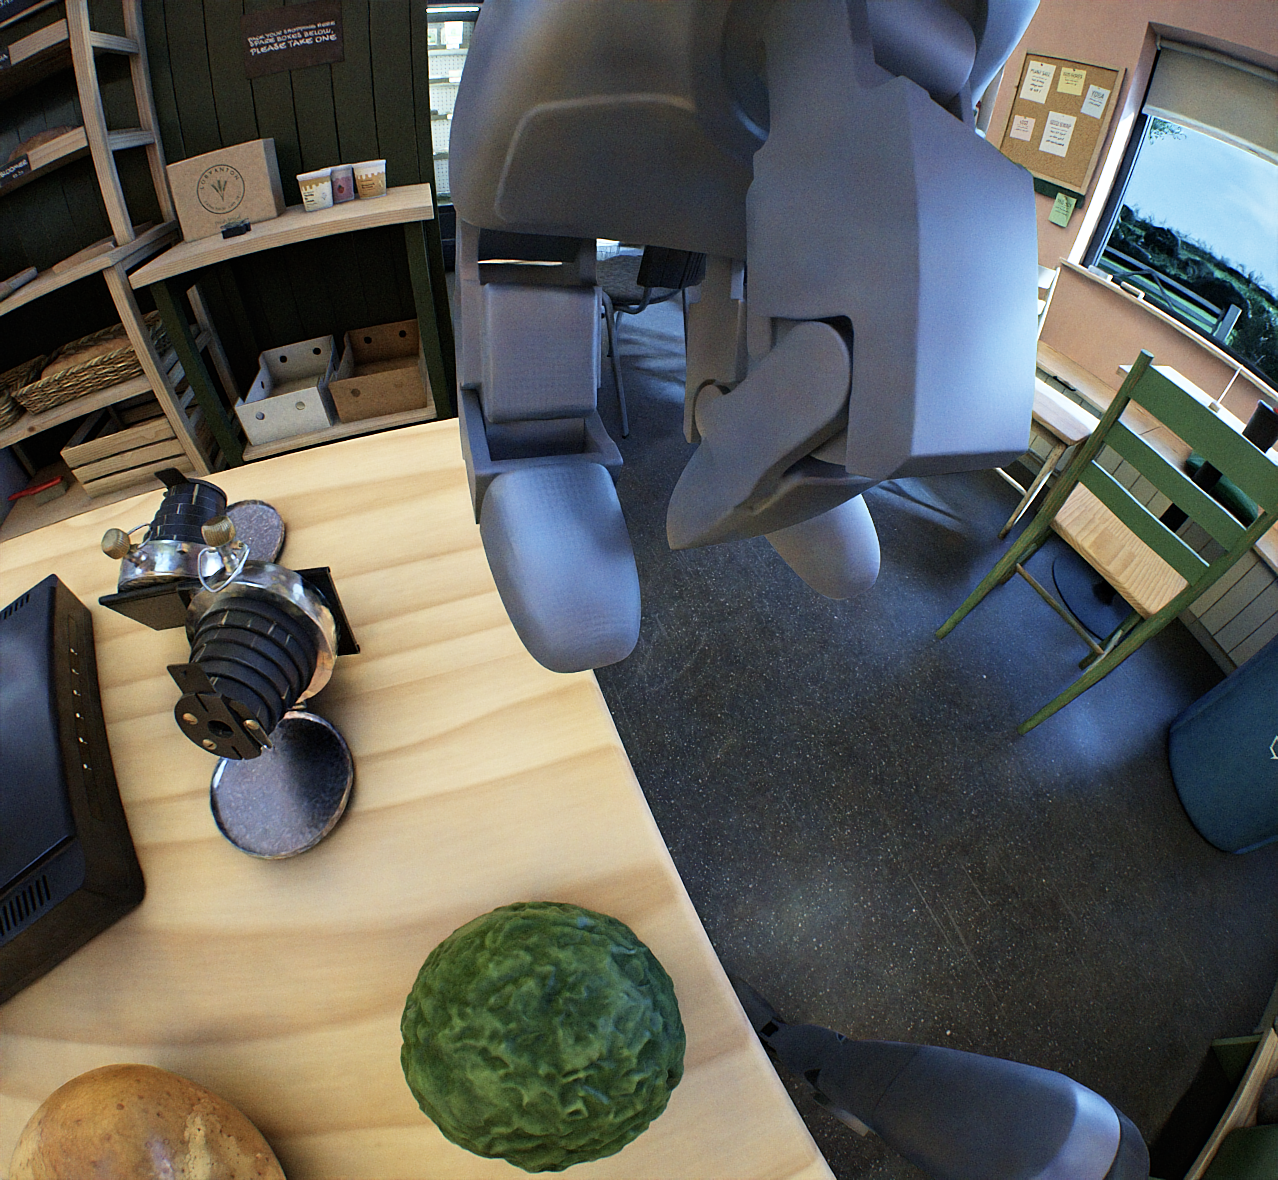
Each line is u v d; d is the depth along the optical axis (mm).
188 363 885
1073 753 910
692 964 110
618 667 1044
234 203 859
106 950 69
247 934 93
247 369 1373
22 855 59
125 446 976
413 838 128
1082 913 630
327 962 95
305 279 1282
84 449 906
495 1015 62
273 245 806
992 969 585
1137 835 732
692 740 937
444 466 258
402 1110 68
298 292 1298
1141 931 564
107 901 73
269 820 118
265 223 899
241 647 114
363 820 129
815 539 92
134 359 872
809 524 93
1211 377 1189
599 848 134
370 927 106
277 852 110
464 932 84
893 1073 206
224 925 92
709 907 705
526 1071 54
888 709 1007
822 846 789
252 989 81
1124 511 662
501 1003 64
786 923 685
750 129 53
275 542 202
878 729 971
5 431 710
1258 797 545
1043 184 1589
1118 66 990
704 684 1031
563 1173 61
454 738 155
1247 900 517
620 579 72
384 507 231
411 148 1154
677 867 755
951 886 717
